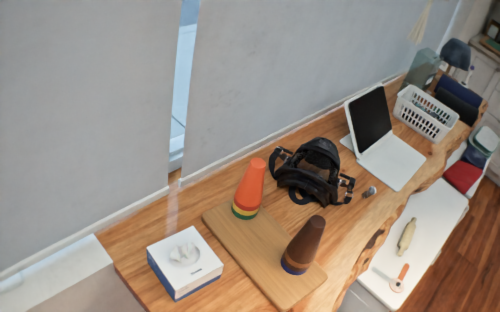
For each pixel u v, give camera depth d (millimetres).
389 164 1160
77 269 701
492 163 2440
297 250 735
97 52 505
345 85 1275
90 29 470
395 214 1013
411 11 1305
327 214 960
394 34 1320
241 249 809
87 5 441
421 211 1172
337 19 946
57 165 578
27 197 562
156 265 702
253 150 1088
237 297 739
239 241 823
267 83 904
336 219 953
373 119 1184
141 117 664
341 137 1227
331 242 894
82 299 733
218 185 959
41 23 404
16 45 394
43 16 400
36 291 635
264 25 749
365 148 1150
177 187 926
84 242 752
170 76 652
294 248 740
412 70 1826
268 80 898
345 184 975
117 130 639
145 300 689
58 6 408
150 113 675
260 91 904
